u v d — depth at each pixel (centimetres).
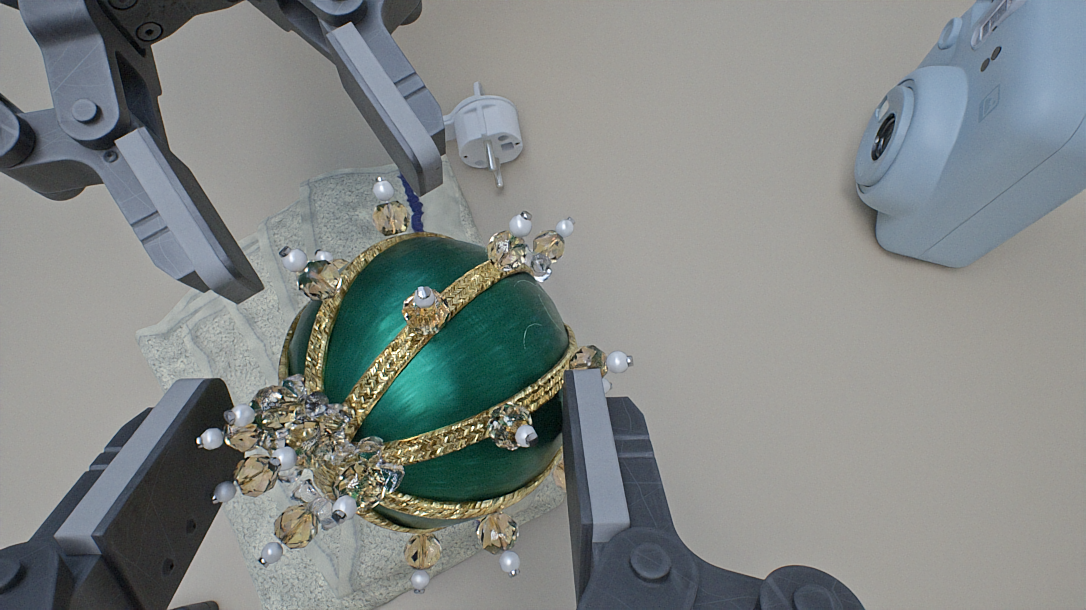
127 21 13.9
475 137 32.4
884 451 28.8
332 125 37.1
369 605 26.0
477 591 27.1
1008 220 26.6
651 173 35.0
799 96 36.7
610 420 10.4
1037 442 28.7
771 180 34.6
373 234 30.6
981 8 27.4
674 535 8.3
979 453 28.6
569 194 34.7
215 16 40.9
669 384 30.3
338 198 31.5
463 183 35.2
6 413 31.0
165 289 33.3
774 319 31.4
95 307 33.0
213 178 35.9
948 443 28.8
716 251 33.0
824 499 28.1
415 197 32.5
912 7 39.0
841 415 29.5
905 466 28.5
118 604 8.5
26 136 12.2
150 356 30.4
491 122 32.5
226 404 11.4
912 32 38.3
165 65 39.4
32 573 7.4
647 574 7.1
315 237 30.5
